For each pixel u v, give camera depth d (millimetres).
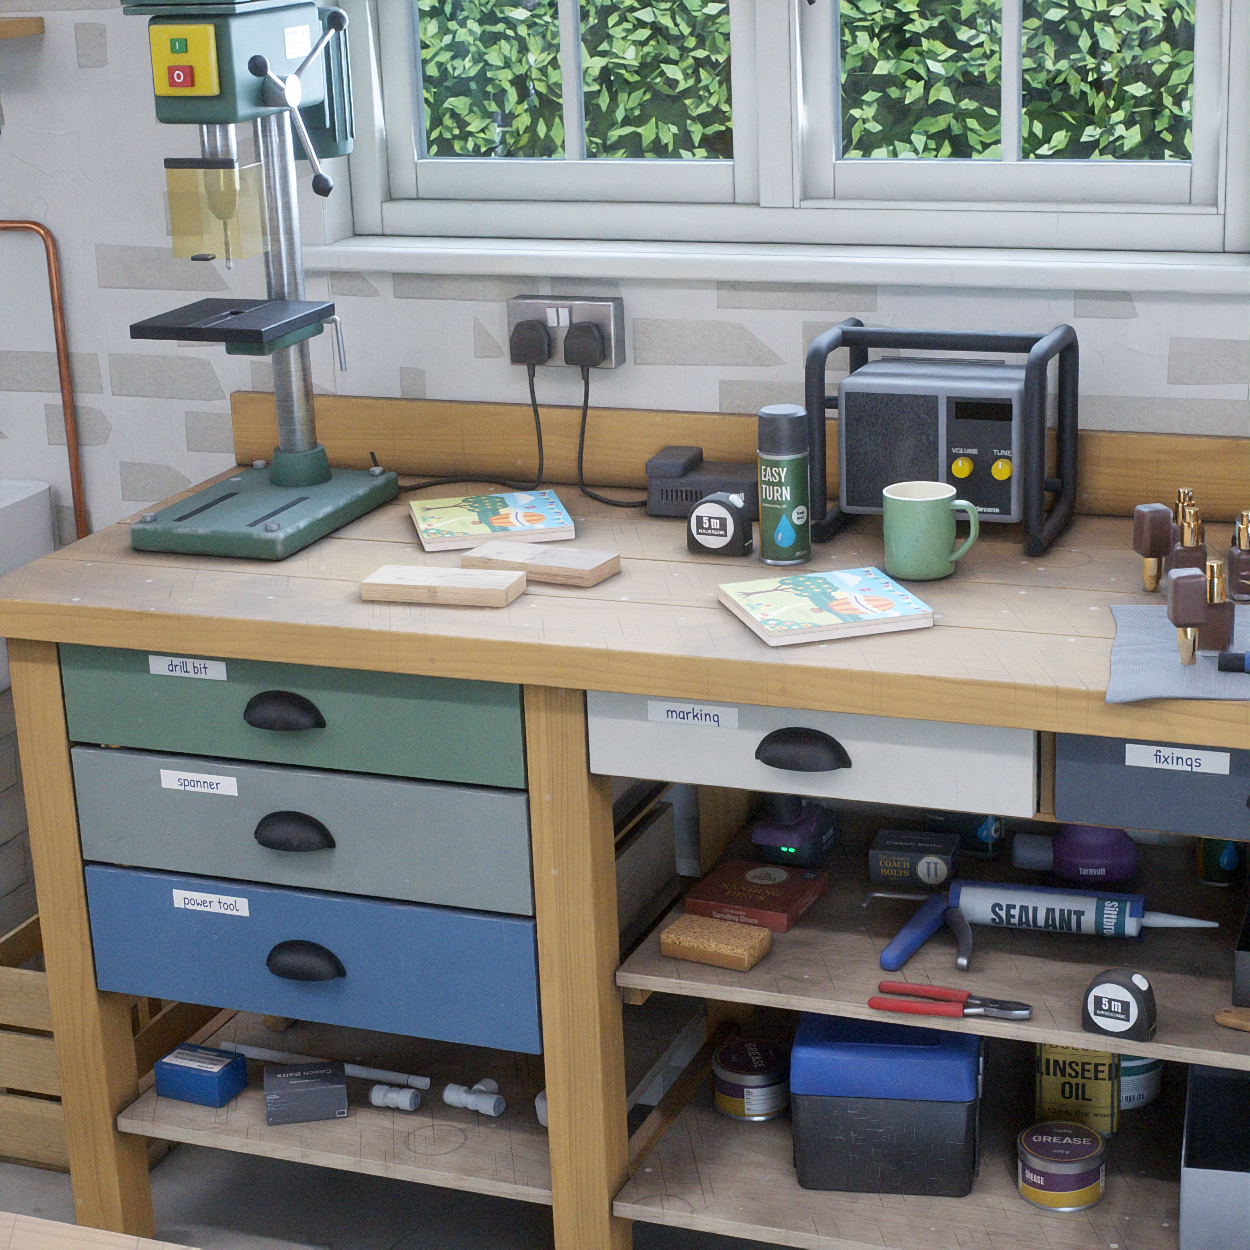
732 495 2924
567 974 2800
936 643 2587
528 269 3201
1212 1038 2621
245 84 2918
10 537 3499
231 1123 3093
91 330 3514
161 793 2934
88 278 3491
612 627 2685
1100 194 3048
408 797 2808
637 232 3255
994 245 3088
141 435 3535
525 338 3198
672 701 2650
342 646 2735
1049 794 2545
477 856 2798
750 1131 3020
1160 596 2710
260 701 2830
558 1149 2874
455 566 2936
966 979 2778
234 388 3456
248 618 2772
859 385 2912
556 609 2755
